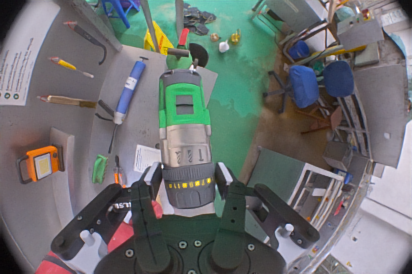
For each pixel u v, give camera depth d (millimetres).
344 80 802
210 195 112
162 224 51
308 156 2037
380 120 823
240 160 1679
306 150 1992
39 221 157
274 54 1544
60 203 264
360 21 361
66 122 304
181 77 119
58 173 255
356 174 1836
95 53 328
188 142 107
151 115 560
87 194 510
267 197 76
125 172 569
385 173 1884
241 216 55
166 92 113
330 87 994
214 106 1481
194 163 107
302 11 837
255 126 1648
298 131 1863
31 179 133
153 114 561
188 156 107
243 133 1623
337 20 773
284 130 1781
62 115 275
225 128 1556
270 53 1528
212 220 58
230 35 1361
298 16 932
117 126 526
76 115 353
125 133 542
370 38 374
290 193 965
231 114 1544
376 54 460
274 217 64
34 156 143
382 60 424
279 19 1389
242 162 1692
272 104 1659
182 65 339
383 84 531
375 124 938
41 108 180
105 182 547
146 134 568
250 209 87
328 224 2046
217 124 1525
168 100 111
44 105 185
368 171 1960
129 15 1001
